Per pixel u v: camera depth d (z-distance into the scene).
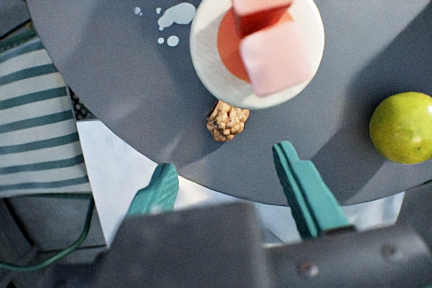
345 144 0.232
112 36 0.212
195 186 0.402
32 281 1.395
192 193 0.407
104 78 0.226
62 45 0.217
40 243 1.255
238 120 0.204
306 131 0.231
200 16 0.125
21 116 0.445
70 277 0.064
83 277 0.063
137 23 0.207
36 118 0.444
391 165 0.236
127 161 0.395
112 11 0.205
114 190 0.416
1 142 0.468
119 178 0.407
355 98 0.216
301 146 0.236
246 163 0.246
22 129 0.450
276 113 0.227
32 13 0.207
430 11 0.181
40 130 0.452
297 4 0.120
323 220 0.077
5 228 1.081
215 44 0.130
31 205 1.164
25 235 1.247
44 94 0.438
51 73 0.435
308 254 0.055
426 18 0.184
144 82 0.225
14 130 0.450
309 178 0.099
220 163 0.248
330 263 0.051
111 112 0.237
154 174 0.134
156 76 0.222
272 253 0.058
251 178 0.252
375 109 0.202
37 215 1.184
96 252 1.235
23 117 0.445
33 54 0.413
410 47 0.196
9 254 1.058
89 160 0.399
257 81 0.073
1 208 1.088
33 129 0.451
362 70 0.207
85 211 1.144
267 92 0.074
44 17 0.209
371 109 0.219
